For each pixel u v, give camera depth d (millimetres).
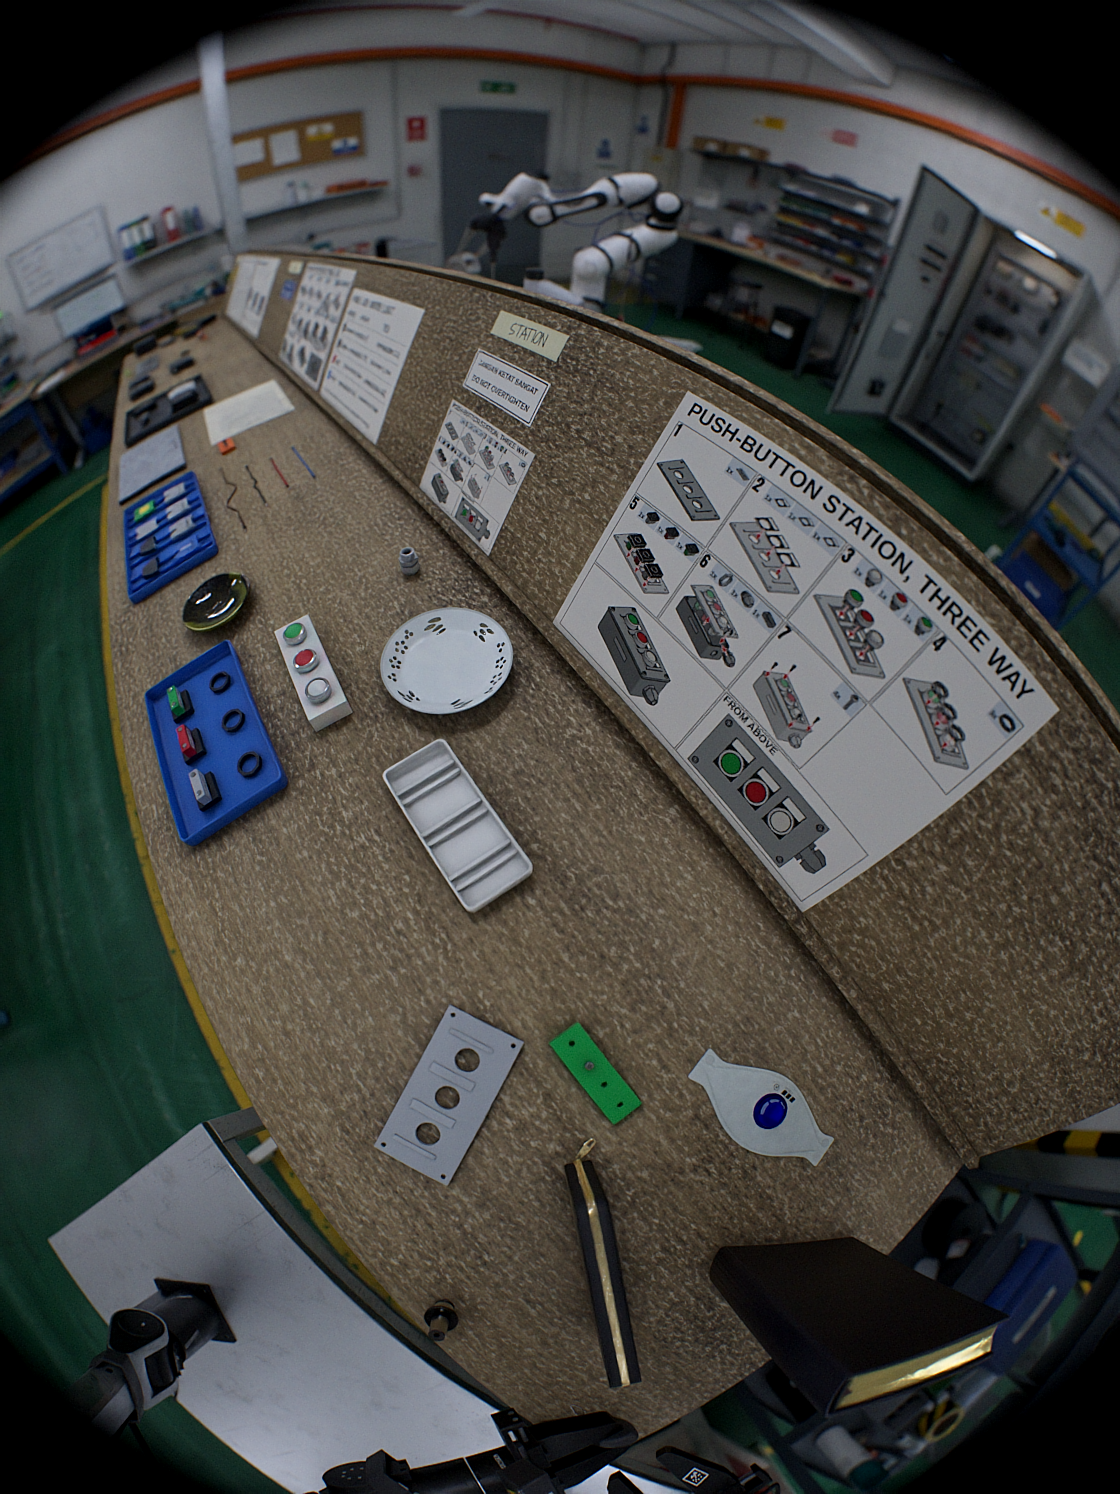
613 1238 258
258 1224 337
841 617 362
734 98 1567
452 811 500
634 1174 360
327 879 463
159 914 1139
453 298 540
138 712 530
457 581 641
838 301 2674
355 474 754
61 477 2228
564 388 475
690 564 444
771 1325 196
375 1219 323
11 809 1203
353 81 1171
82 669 1483
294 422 855
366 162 1962
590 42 1291
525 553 584
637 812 514
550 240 3453
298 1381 235
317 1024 402
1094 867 245
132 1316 173
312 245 2442
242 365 1069
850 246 2087
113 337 1832
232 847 468
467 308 530
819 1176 353
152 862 450
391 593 627
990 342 1871
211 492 740
